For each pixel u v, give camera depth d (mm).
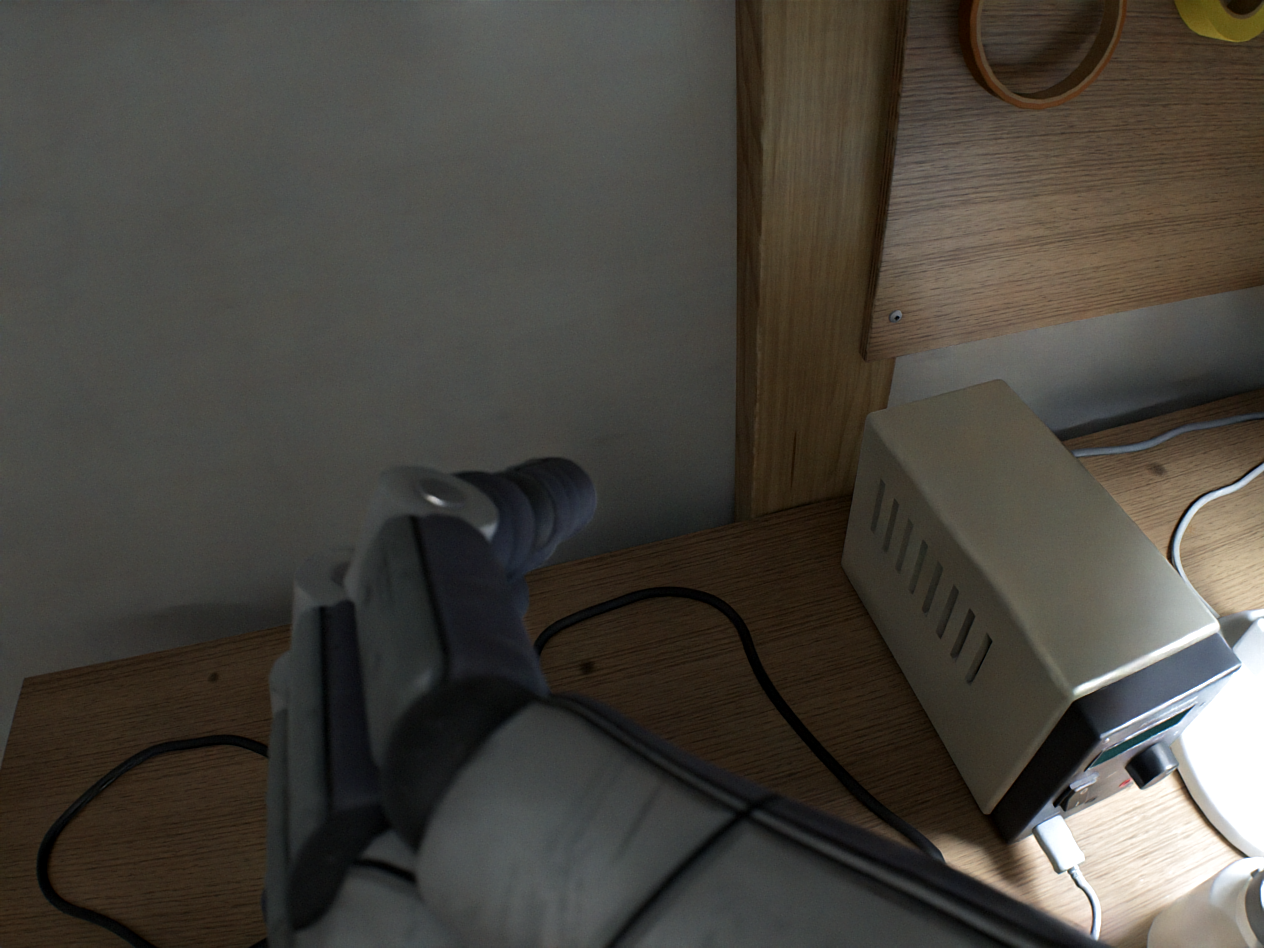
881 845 51
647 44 335
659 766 52
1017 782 327
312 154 332
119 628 504
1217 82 351
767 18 301
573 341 438
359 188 349
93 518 435
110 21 268
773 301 402
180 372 387
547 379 452
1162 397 616
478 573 72
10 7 251
